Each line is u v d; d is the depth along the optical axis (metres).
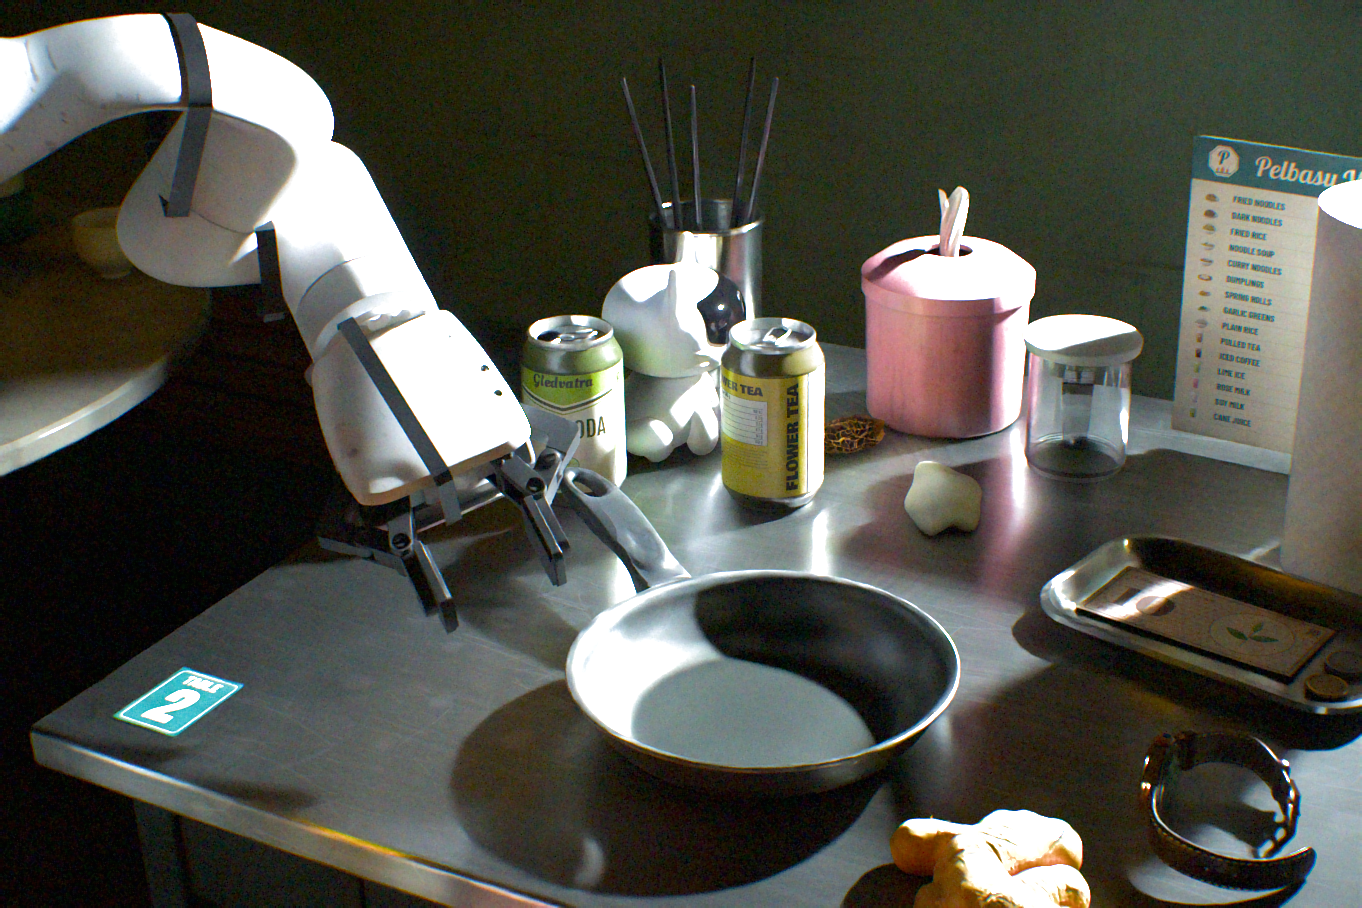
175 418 2.209
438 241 2.398
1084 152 1.968
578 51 2.204
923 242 1.372
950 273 1.321
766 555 1.201
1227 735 0.950
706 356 1.275
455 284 2.410
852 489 1.287
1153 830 0.884
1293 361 1.273
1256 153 1.237
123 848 2.189
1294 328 1.265
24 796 2.287
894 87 2.040
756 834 0.930
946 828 0.886
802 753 0.984
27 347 1.562
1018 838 0.866
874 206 2.103
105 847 2.191
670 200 2.221
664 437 1.308
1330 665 1.053
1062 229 2.011
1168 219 1.953
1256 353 1.286
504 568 1.190
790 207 2.152
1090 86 1.939
